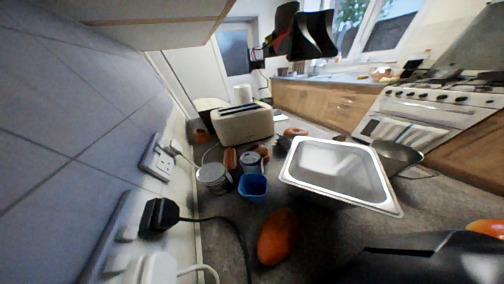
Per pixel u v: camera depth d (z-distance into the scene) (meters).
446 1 0.971
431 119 0.943
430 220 0.236
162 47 0.547
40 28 0.156
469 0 0.899
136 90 0.325
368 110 1.310
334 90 1.534
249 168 0.310
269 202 0.303
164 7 0.227
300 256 0.215
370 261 0.157
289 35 0.267
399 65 1.323
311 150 0.325
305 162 0.369
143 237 0.140
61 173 0.109
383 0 1.288
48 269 0.081
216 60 1.467
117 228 0.120
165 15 0.257
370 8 1.378
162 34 0.374
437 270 0.093
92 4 0.190
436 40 1.076
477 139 0.833
